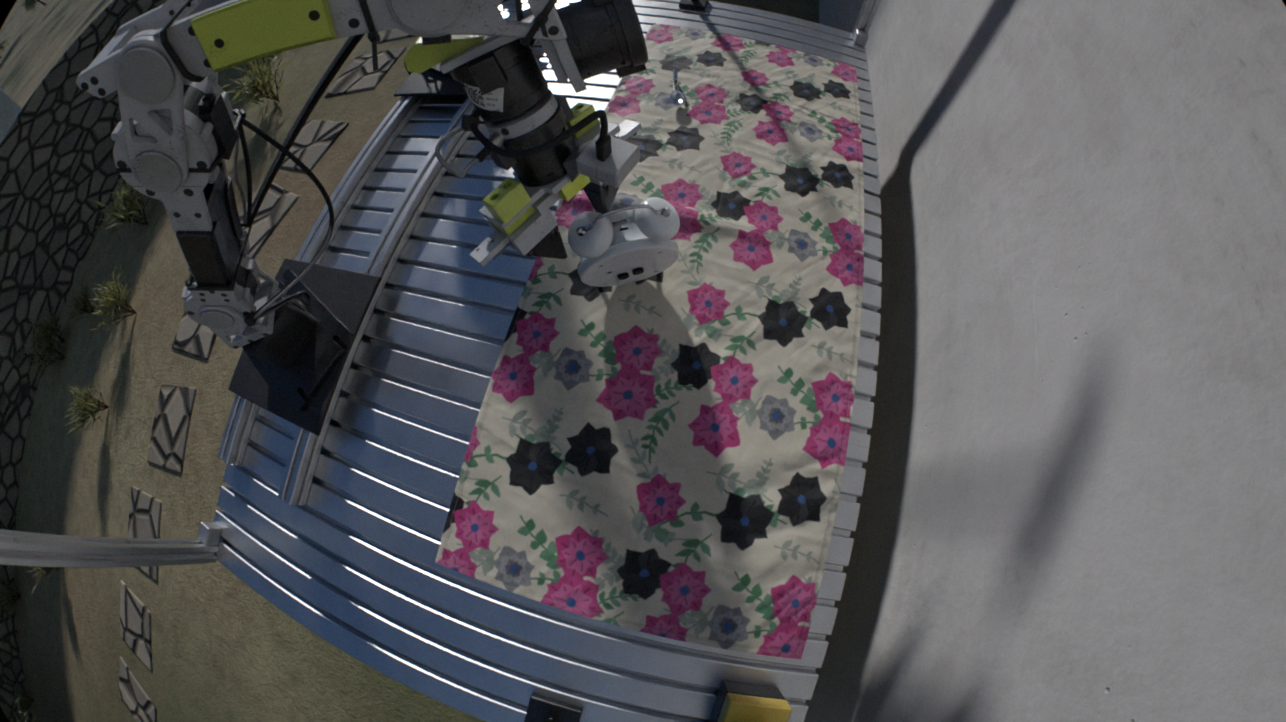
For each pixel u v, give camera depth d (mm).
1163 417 169
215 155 185
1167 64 133
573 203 549
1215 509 108
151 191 165
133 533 1145
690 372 482
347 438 462
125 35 84
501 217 299
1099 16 194
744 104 617
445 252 537
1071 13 233
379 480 449
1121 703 119
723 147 585
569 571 419
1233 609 71
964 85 498
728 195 556
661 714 376
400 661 382
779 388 475
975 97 468
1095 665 157
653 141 589
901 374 632
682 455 455
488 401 474
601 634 401
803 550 421
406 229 537
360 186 576
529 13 217
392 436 463
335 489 453
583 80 259
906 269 680
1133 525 174
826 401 470
